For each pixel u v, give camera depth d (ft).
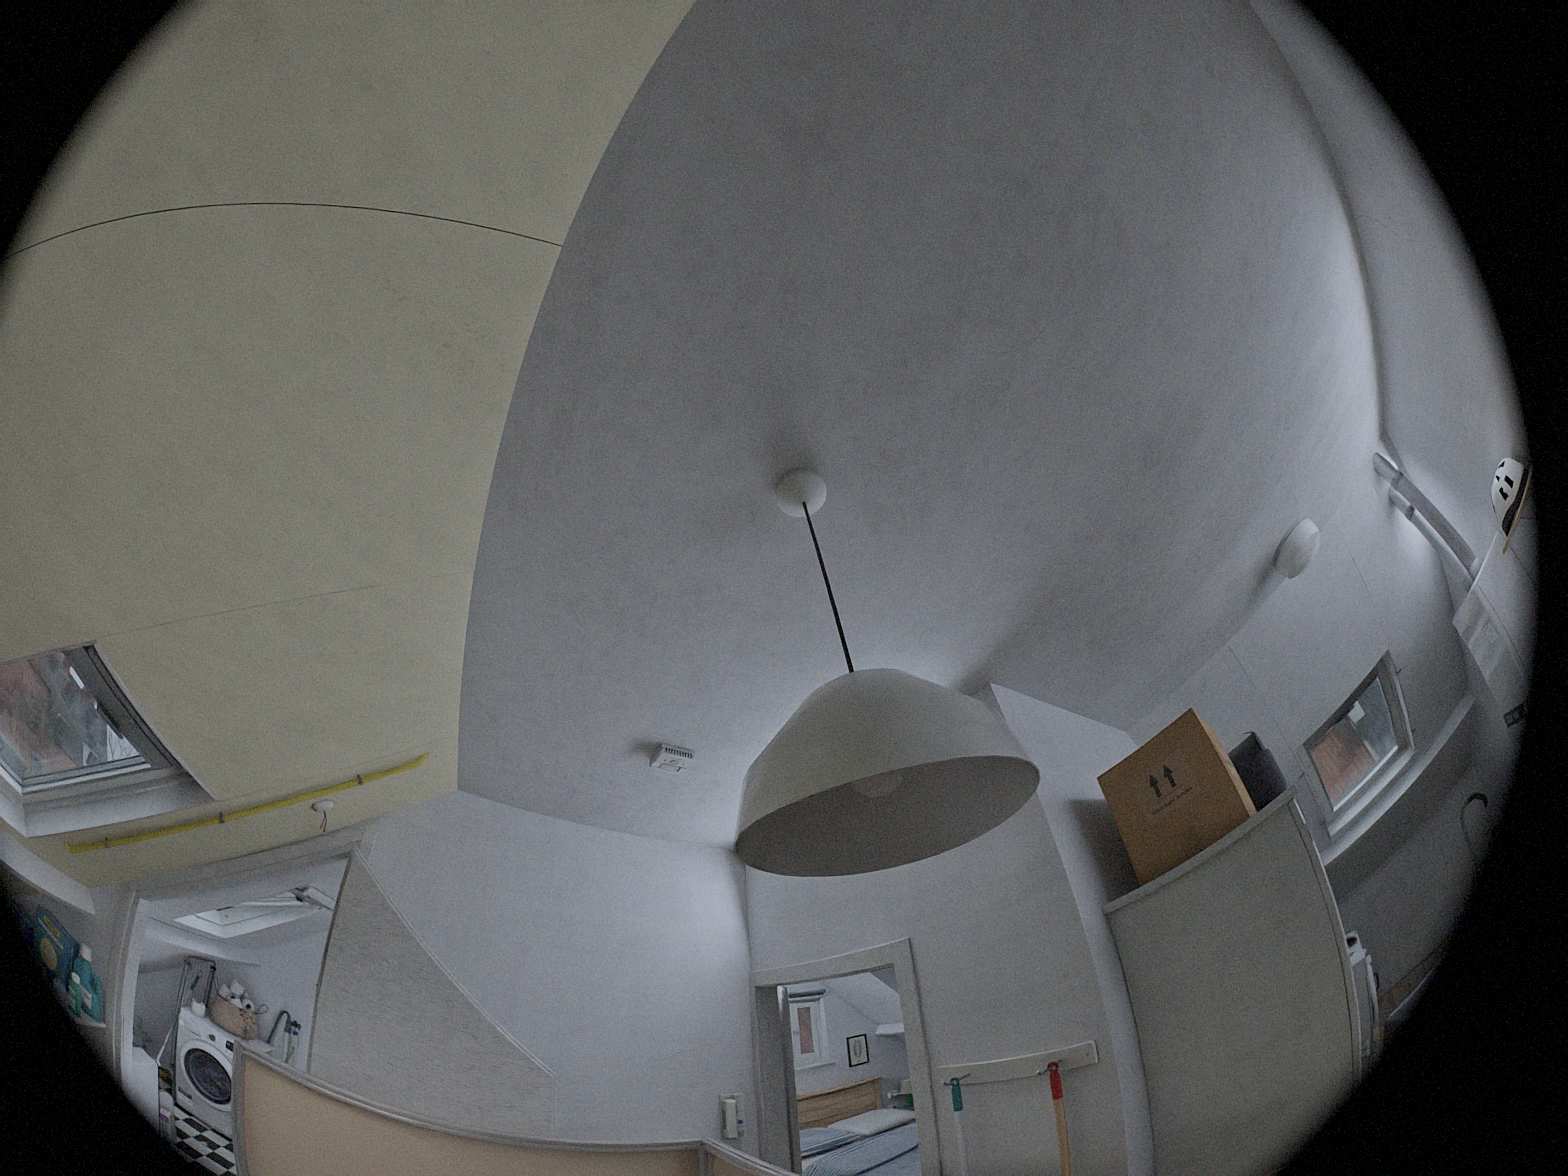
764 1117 3.448
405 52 0.661
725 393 2.286
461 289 1.605
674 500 2.679
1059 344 2.076
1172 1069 1.058
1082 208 1.558
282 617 1.992
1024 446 2.502
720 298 1.974
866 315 2.037
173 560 1.227
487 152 1.204
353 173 0.920
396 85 0.753
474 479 2.421
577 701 3.905
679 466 2.541
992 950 2.751
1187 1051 1.069
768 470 2.583
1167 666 4.344
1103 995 1.770
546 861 5.222
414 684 3.296
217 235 0.664
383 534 2.217
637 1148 1.969
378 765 3.689
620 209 1.668
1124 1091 1.114
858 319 2.051
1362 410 1.860
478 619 3.226
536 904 4.731
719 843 6.428
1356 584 2.685
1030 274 1.841
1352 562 2.702
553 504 2.646
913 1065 2.590
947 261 1.842
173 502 1.107
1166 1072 1.080
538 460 2.456
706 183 1.619
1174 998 1.469
